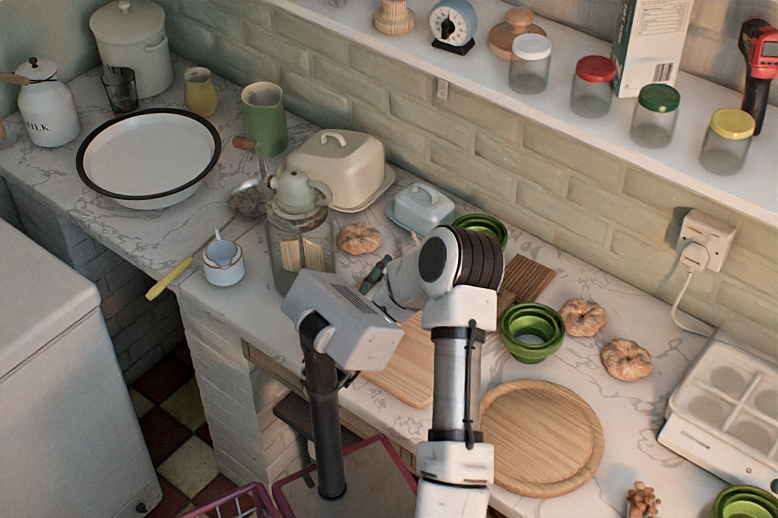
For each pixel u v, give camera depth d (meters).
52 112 2.173
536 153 1.874
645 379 1.736
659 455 1.622
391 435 1.688
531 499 1.566
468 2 1.548
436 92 1.955
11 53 2.259
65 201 2.100
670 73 1.472
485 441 1.623
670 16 1.399
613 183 1.786
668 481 1.587
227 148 2.224
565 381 1.735
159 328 2.809
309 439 2.193
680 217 1.728
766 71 1.348
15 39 2.251
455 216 2.035
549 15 1.664
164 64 2.349
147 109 2.208
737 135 1.312
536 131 1.837
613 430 1.659
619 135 1.429
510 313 1.788
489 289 1.328
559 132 1.804
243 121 2.296
